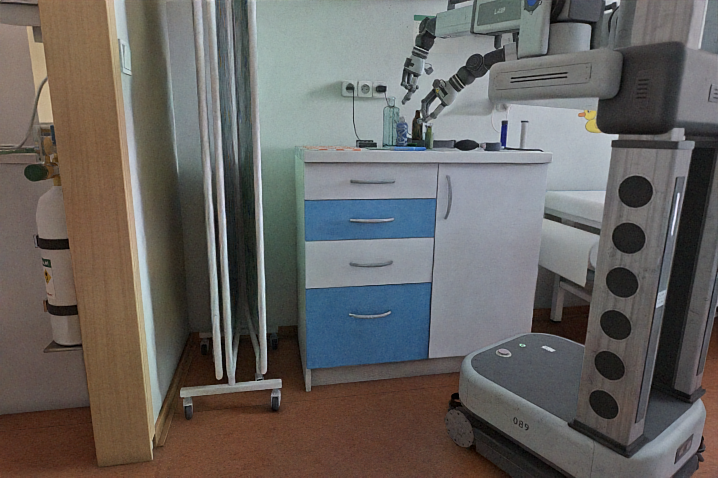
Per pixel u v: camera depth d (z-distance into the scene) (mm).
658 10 849
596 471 1025
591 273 2211
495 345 1489
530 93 979
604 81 861
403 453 1359
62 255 1292
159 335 1488
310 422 1497
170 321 1657
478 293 1708
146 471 1271
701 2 824
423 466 1308
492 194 1631
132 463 1300
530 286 1748
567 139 2207
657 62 834
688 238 1146
